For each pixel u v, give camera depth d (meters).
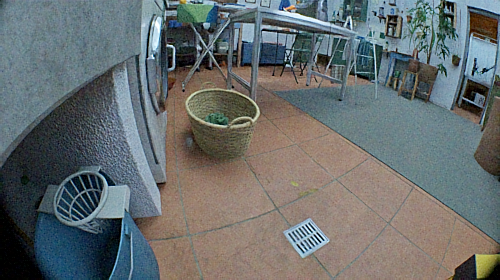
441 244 0.242
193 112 0.990
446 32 1.821
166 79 0.836
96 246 0.198
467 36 1.461
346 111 1.513
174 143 0.849
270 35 3.739
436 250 0.232
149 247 0.280
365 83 2.975
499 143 0.388
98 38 0.125
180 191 0.564
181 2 1.379
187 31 2.893
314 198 0.601
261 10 1.019
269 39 3.763
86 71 0.105
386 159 0.825
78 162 0.253
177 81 1.970
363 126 1.234
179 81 1.976
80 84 0.094
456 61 1.664
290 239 0.430
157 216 0.429
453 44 1.739
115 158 0.313
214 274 0.290
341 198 0.594
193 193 0.569
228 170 0.725
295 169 0.769
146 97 0.462
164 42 0.770
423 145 0.943
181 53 2.597
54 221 0.102
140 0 0.286
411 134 1.115
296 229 0.469
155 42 0.493
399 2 2.587
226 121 1.024
